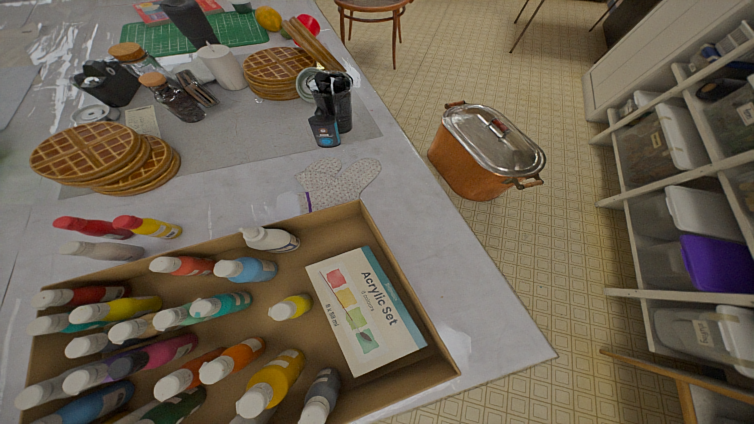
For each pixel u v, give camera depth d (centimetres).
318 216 38.2
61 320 27.8
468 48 200.7
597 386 87.7
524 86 175.4
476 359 33.3
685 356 80.5
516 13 231.8
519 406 84.8
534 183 95.0
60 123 56.0
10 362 33.0
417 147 145.6
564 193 129.3
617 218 121.9
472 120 106.6
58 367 28.4
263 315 35.6
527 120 157.6
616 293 98.5
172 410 25.9
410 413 83.8
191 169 49.3
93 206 45.2
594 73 166.7
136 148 43.9
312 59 56.9
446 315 36.1
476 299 37.2
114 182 43.5
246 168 49.8
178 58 69.8
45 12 83.7
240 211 44.8
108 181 42.5
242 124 55.9
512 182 98.2
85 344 25.8
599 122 156.2
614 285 105.5
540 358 33.4
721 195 90.1
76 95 61.3
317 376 29.9
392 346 30.4
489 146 100.2
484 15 229.7
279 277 38.4
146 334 28.6
